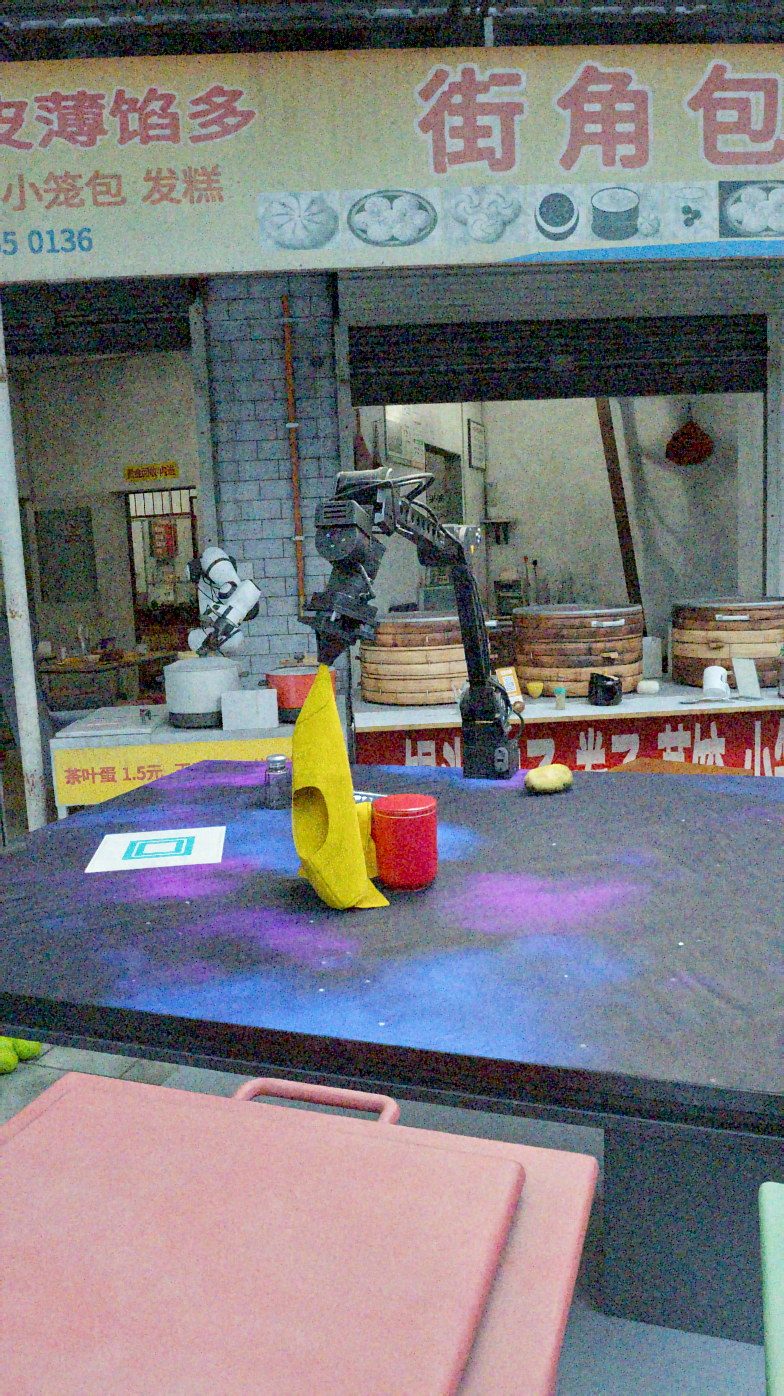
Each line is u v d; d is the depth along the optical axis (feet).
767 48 11.095
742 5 15.097
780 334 15.766
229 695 10.861
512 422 25.694
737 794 5.660
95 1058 8.729
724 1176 4.238
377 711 11.796
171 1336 1.841
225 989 3.370
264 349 15.511
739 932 3.651
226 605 12.120
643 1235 4.407
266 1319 1.875
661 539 24.879
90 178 10.966
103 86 10.833
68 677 31.154
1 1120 7.776
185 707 11.022
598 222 11.287
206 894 4.361
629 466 24.873
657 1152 4.325
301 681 11.043
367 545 3.980
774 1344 1.844
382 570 18.454
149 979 3.479
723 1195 4.252
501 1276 2.063
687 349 15.689
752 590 16.848
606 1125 2.779
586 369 15.652
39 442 30.700
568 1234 2.182
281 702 11.132
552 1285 2.029
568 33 15.040
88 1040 3.376
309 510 15.897
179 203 11.048
